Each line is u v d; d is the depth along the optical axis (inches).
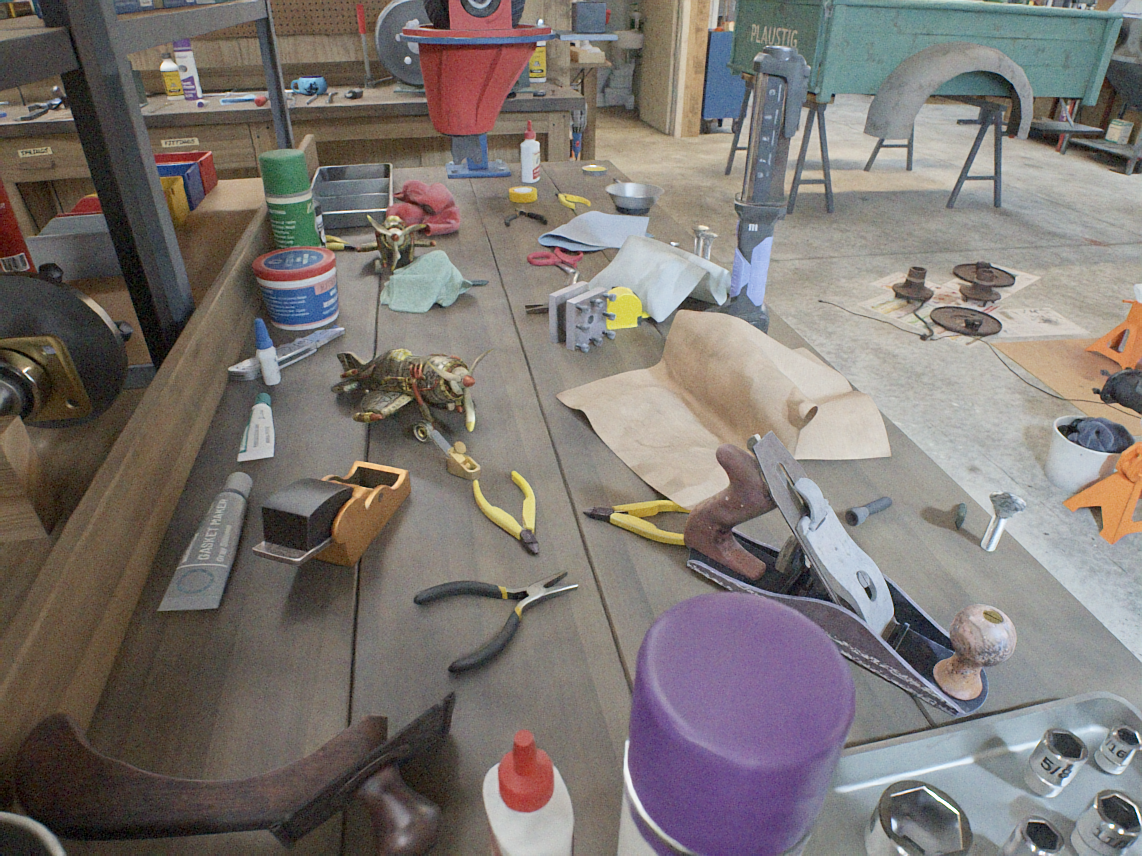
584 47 130.34
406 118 103.28
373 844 15.28
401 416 30.27
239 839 15.28
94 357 27.15
